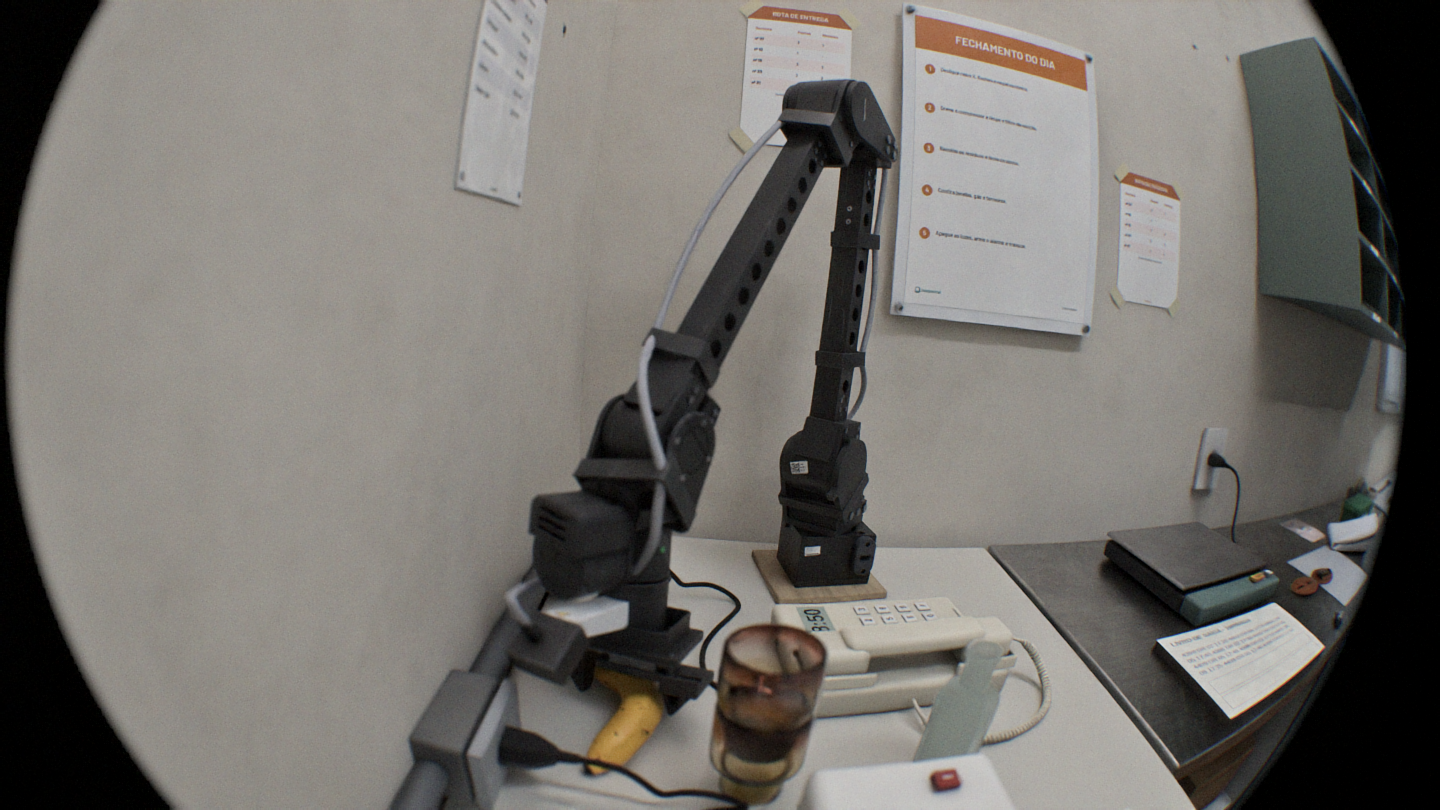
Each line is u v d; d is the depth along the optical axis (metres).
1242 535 0.852
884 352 0.898
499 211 0.491
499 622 0.529
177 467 0.154
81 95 0.074
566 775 0.408
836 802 0.307
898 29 0.836
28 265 0.065
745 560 0.849
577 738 0.458
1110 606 0.683
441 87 0.346
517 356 0.582
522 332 0.592
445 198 0.383
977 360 0.896
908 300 0.868
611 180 0.874
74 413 0.098
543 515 0.449
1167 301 0.875
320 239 0.246
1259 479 0.915
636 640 0.480
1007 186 0.844
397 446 0.344
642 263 0.888
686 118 0.861
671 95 0.857
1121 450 0.911
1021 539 0.932
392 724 0.309
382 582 0.320
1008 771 0.405
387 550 0.328
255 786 0.154
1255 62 0.735
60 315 0.089
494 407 0.525
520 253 0.562
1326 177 0.577
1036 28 0.826
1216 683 0.425
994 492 0.922
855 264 0.719
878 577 0.810
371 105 0.269
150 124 0.120
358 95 0.255
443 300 0.400
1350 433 0.898
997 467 0.917
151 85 0.114
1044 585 0.767
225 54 0.150
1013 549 0.898
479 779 0.329
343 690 0.258
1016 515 0.927
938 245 0.858
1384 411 0.885
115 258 0.116
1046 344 0.891
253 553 0.199
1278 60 0.642
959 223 0.853
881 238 0.877
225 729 0.149
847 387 0.748
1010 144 0.835
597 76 0.786
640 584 0.492
